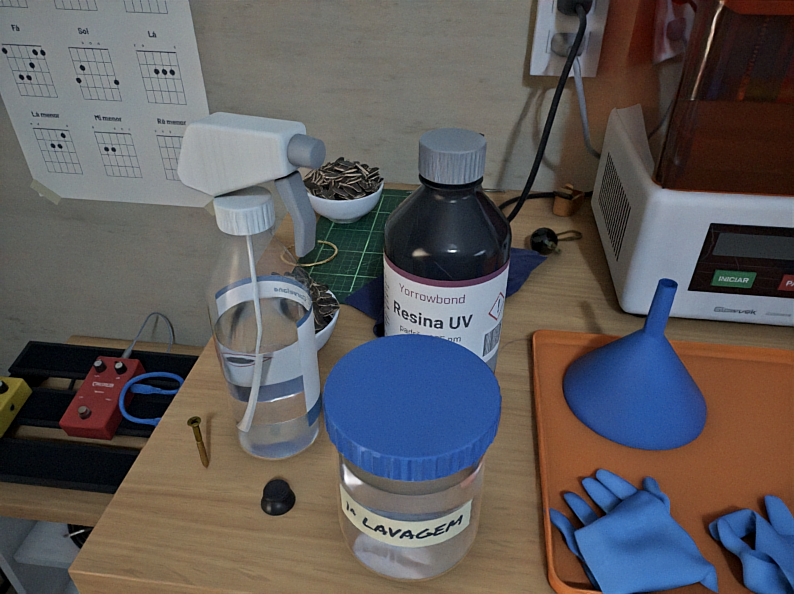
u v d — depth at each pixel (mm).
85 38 792
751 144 517
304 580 375
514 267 657
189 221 936
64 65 817
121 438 909
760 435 469
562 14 674
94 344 1087
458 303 414
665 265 544
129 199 926
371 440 310
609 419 462
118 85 823
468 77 758
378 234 725
